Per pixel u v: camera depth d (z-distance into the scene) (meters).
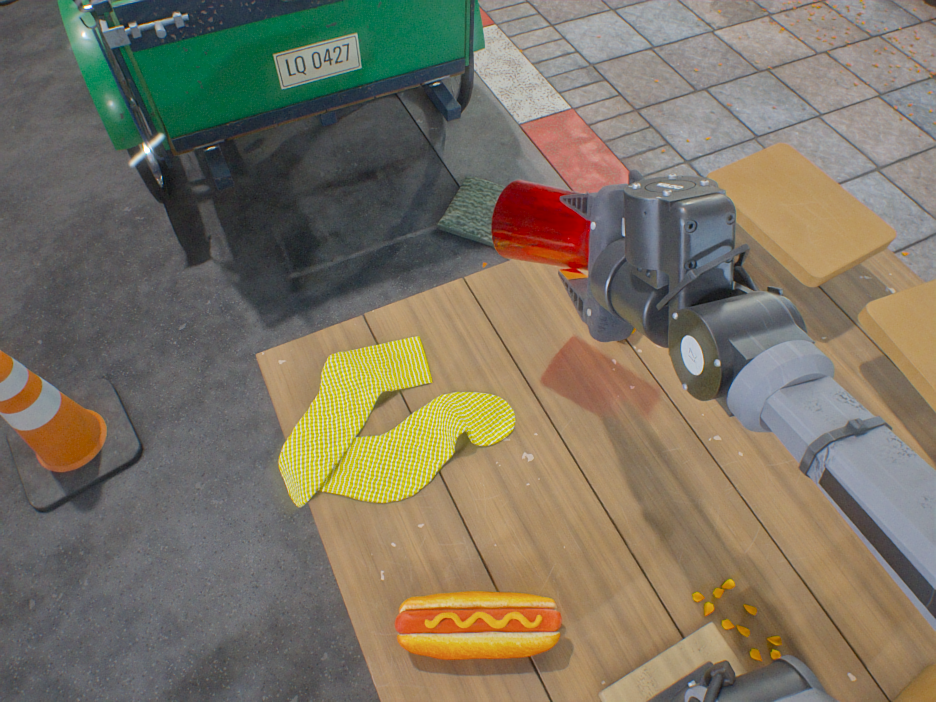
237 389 1.641
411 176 2.077
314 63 1.482
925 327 0.701
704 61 2.450
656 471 0.702
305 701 1.255
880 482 0.273
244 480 1.507
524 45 2.494
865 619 0.618
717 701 0.433
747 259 0.871
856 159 2.150
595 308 0.518
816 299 0.834
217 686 1.268
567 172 2.092
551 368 0.774
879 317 0.708
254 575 1.388
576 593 0.631
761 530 0.666
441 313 0.817
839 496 0.286
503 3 2.663
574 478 0.697
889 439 0.291
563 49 2.483
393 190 2.041
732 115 2.278
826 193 0.815
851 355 0.787
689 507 0.680
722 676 0.447
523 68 2.405
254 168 2.094
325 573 1.391
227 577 1.384
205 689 1.264
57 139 2.172
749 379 0.330
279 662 1.293
